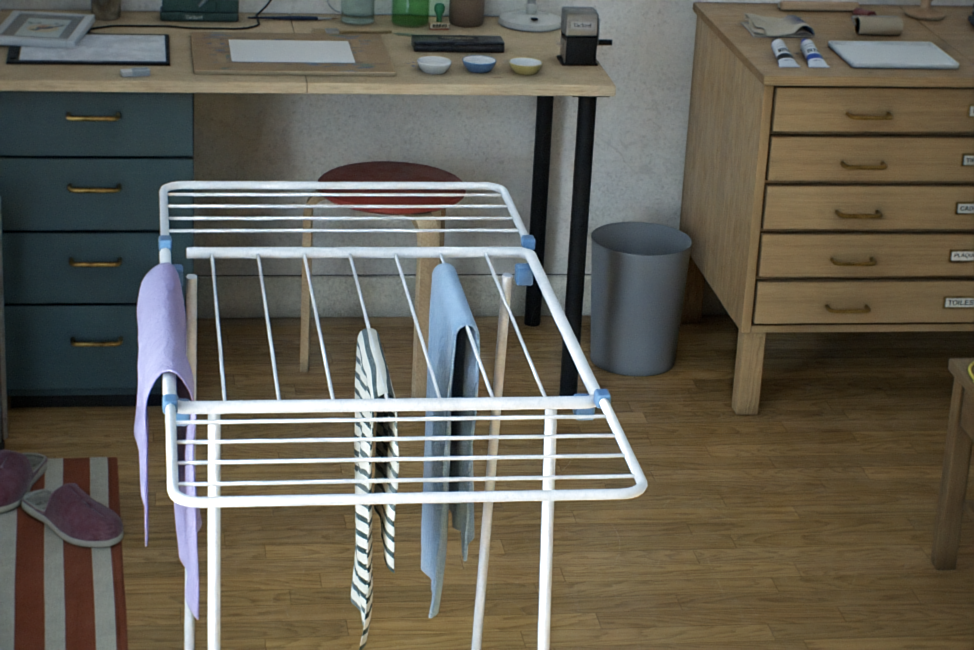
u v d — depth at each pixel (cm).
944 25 521.1
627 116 539.4
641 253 531.6
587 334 543.6
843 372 529.5
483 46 492.0
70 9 510.2
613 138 540.9
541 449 480.1
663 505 457.8
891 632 413.3
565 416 267.7
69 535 427.2
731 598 422.2
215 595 275.8
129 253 472.5
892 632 413.3
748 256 487.8
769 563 436.3
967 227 492.0
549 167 534.4
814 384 521.7
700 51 528.3
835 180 483.4
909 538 449.7
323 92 464.0
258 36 492.3
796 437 493.0
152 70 465.4
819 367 531.6
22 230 467.3
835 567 436.2
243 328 535.8
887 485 472.4
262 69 467.2
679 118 541.6
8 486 438.4
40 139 460.9
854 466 480.4
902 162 484.2
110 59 469.4
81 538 425.9
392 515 280.8
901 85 476.2
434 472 311.7
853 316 495.6
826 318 494.8
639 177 545.5
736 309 497.7
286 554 429.3
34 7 508.8
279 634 400.8
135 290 475.6
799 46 495.7
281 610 408.9
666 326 517.7
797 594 425.1
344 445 476.8
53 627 398.1
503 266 548.4
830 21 519.2
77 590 411.2
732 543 443.5
